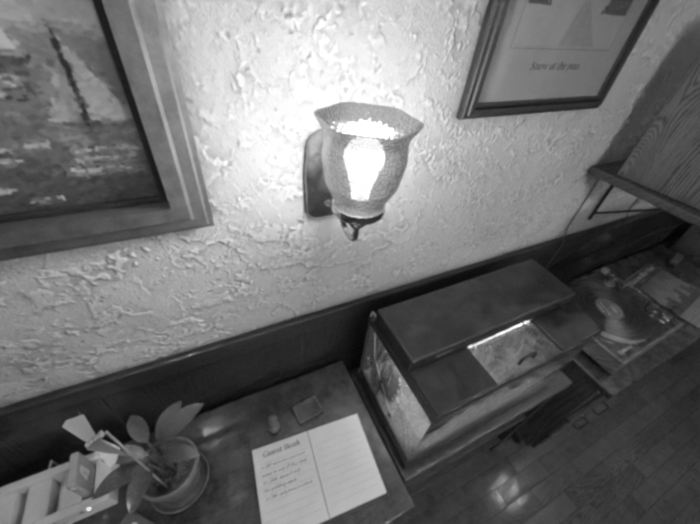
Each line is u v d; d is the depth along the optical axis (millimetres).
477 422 1059
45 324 542
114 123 399
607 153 999
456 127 664
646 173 898
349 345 1039
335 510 733
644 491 1555
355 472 794
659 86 892
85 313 562
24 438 675
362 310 915
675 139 829
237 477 774
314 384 969
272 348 862
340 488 766
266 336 797
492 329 817
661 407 1900
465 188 802
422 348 748
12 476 733
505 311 862
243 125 480
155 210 465
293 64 457
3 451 673
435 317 823
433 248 909
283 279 724
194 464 679
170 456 624
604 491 1538
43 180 404
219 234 579
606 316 1221
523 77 640
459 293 897
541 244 1187
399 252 851
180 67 403
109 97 381
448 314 835
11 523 643
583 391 1215
